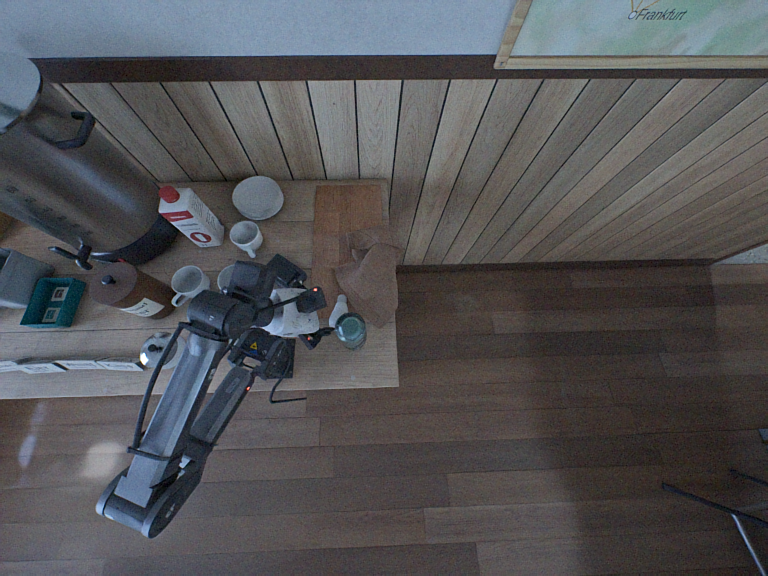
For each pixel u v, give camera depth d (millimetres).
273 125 747
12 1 496
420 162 883
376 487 1281
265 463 1311
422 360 1494
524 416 1399
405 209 1110
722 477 1310
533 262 1620
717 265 1728
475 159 877
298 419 1382
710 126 789
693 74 645
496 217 1181
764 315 1610
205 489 1270
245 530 1217
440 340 1535
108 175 617
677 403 1429
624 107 726
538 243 1412
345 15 531
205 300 402
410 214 1143
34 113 479
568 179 975
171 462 381
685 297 1646
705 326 1582
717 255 1609
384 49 586
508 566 1182
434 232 1283
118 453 1319
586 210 1153
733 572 1182
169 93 658
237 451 1328
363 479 1292
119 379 693
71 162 546
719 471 1319
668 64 613
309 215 880
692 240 1427
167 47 570
